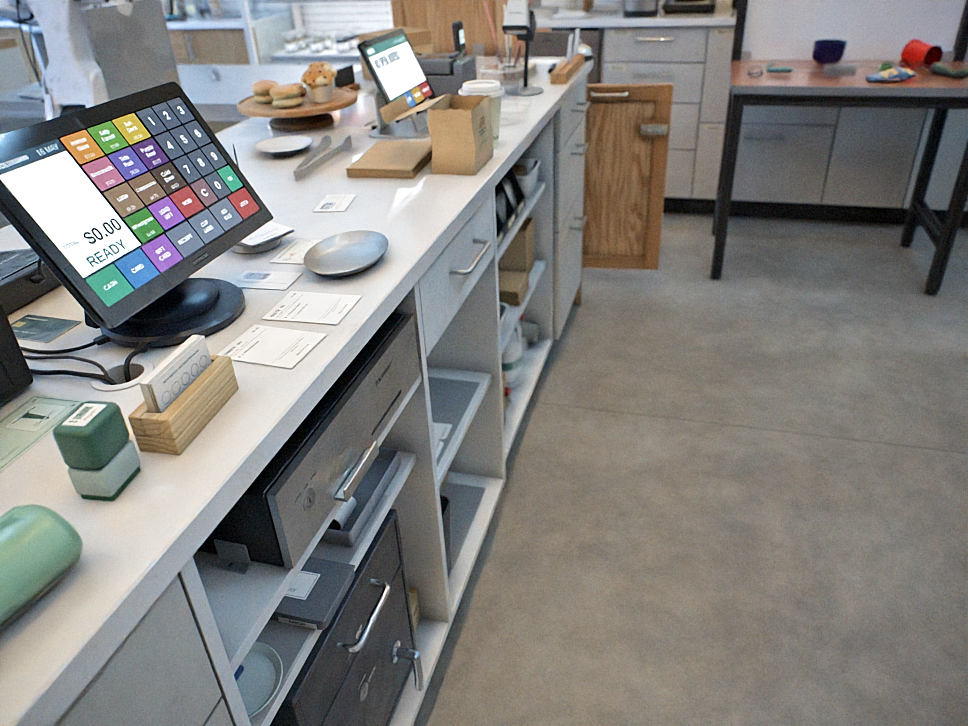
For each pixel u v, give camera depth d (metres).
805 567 1.707
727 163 2.804
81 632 0.500
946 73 2.611
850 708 1.403
